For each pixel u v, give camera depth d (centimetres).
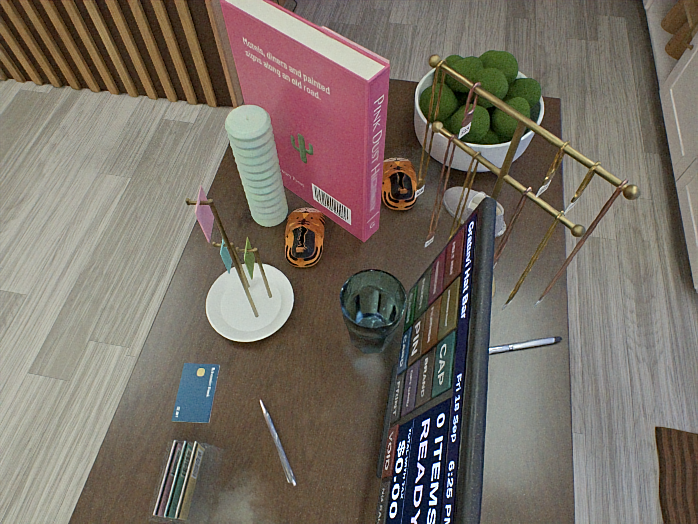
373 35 257.5
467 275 49.6
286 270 83.1
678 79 205.6
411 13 266.5
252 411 71.3
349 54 59.9
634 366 166.1
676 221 195.4
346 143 68.3
